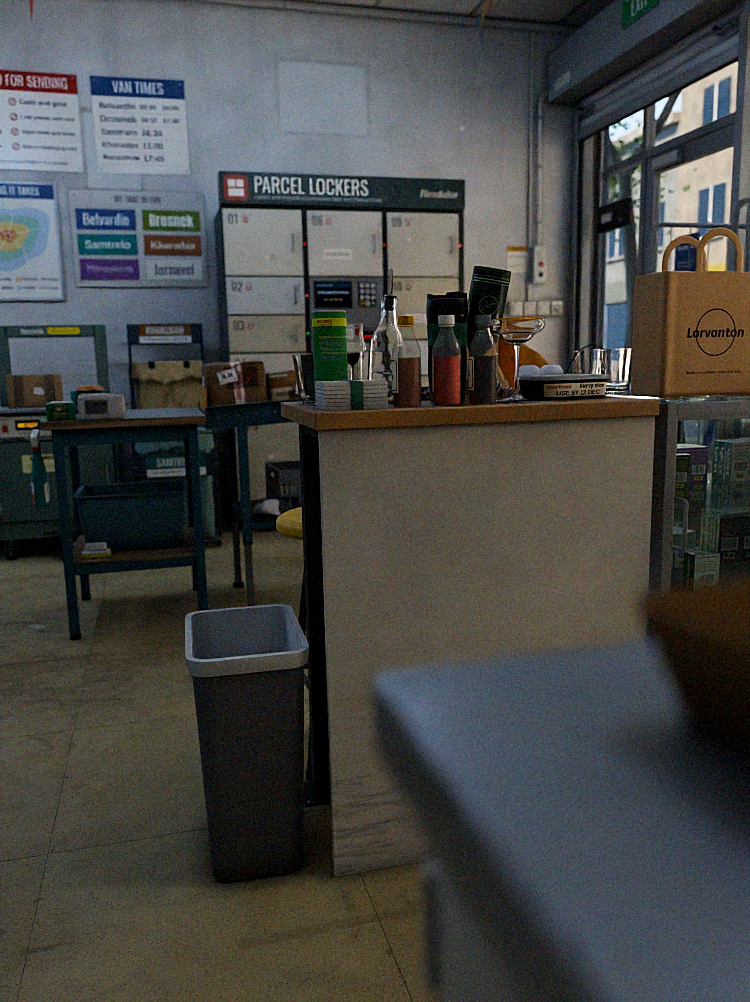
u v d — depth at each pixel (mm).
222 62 4787
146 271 4855
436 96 5139
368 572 1499
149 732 2228
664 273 1651
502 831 190
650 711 252
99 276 4793
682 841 185
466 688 273
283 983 1320
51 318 4779
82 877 1604
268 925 1456
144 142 4746
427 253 4771
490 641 1587
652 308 1700
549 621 1614
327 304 4667
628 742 233
